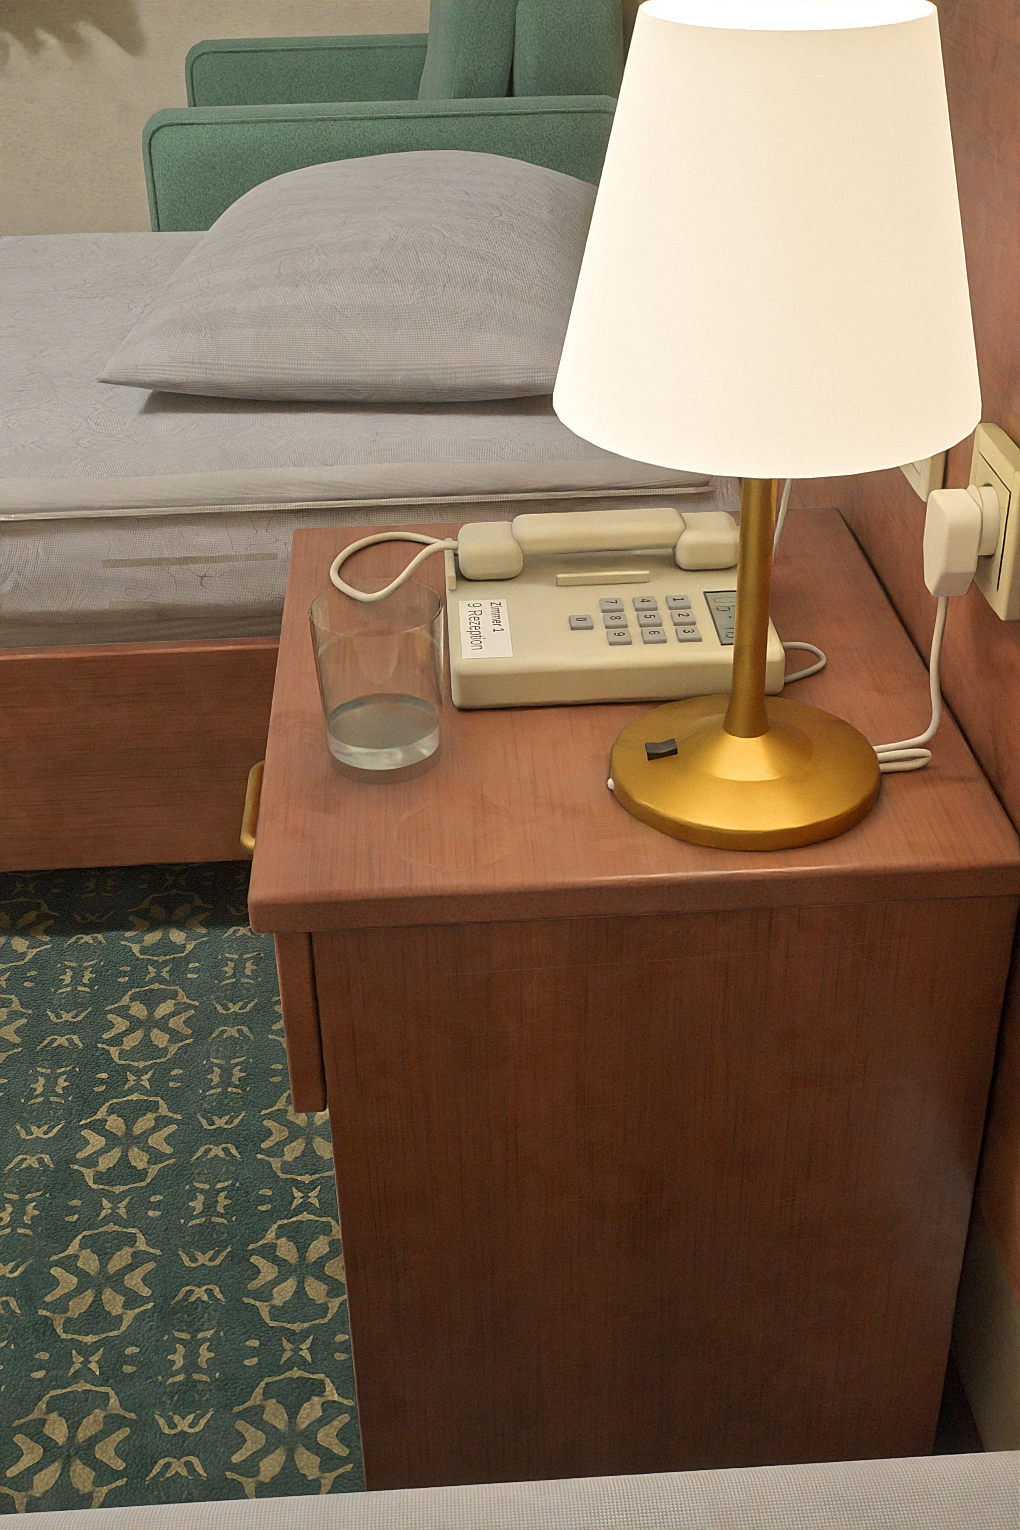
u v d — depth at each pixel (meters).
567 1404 1.119
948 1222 1.056
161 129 2.423
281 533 1.603
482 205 1.869
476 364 1.663
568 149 2.458
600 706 1.056
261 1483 1.246
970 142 0.975
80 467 1.596
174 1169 1.514
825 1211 1.045
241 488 1.588
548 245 1.827
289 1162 1.519
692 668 1.045
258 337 1.684
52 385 1.801
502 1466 1.147
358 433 1.657
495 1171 1.012
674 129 0.756
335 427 1.679
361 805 0.966
